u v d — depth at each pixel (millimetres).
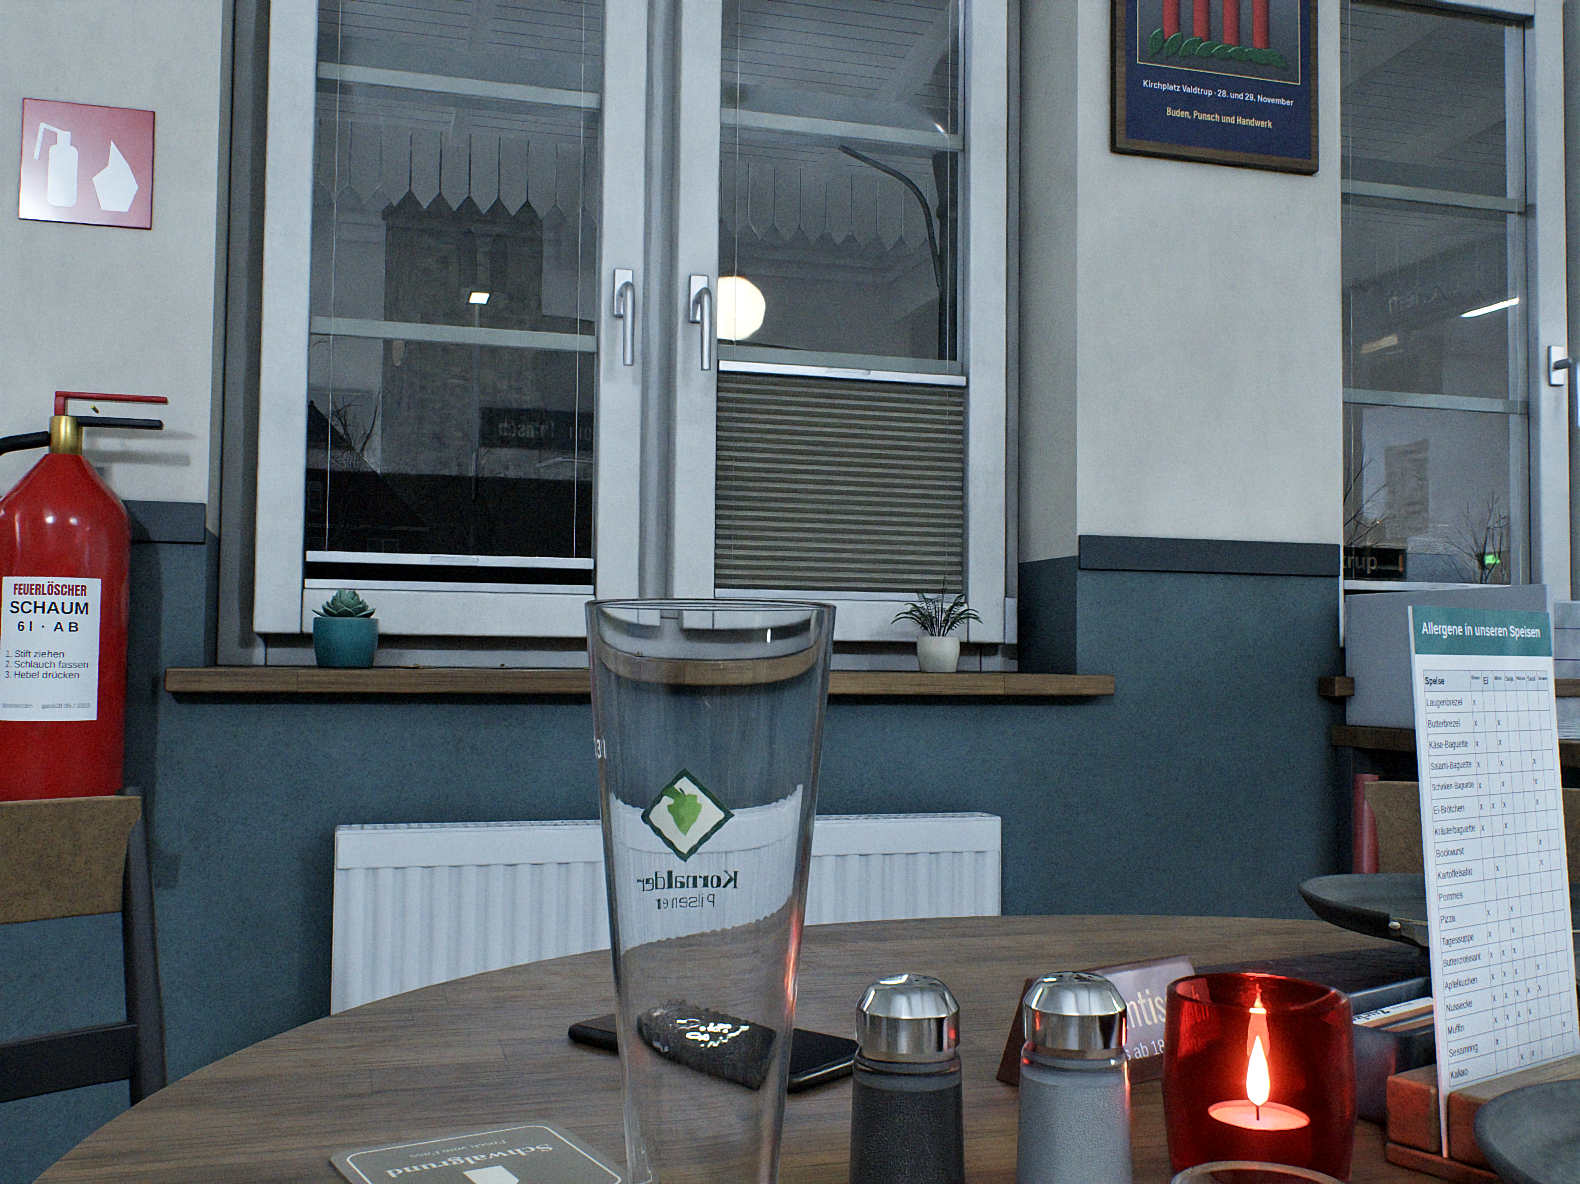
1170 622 2299
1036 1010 541
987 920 1148
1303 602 2366
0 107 1874
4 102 1875
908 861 2064
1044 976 552
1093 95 2300
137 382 1905
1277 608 2352
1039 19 2427
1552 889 645
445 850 1887
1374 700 2287
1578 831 1491
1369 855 1554
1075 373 2278
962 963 984
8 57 1879
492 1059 739
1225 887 2306
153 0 1929
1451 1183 577
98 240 1899
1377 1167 594
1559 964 643
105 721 1751
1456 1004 595
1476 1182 569
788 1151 606
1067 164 2320
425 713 1986
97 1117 1857
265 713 1931
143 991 1244
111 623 1760
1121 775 2265
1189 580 2311
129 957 1249
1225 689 2321
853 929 1104
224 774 1914
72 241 1890
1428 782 598
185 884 1896
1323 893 992
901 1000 529
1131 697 2275
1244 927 1129
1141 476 2296
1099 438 2279
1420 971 928
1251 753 2329
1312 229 2399
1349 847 2311
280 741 1934
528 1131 623
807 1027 810
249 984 1912
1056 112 2360
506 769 2012
